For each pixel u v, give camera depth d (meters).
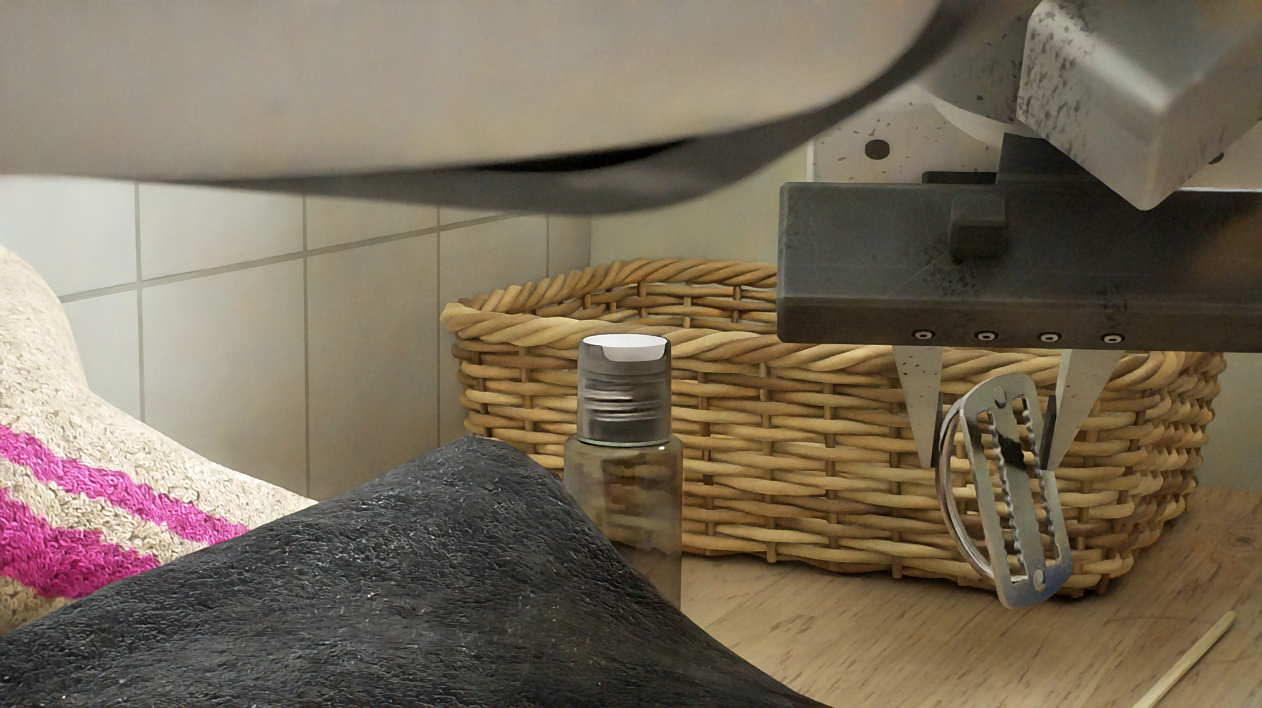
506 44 0.081
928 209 0.499
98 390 0.720
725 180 0.108
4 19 0.075
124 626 0.458
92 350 0.715
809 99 0.098
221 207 0.774
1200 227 0.493
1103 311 0.489
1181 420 0.799
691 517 0.785
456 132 0.085
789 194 0.503
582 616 0.501
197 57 0.077
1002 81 0.475
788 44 0.090
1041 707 0.634
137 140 0.081
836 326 0.505
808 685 0.652
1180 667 0.661
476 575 0.501
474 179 0.118
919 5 0.095
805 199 0.502
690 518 0.786
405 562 0.499
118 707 0.425
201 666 0.438
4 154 0.082
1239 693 0.649
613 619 0.511
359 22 0.078
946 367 0.726
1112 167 0.455
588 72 0.084
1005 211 0.478
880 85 0.100
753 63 0.090
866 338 0.511
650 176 0.110
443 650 0.452
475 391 0.809
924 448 0.678
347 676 0.433
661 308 0.965
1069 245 0.493
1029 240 0.495
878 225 0.499
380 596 0.482
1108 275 0.490
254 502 0.536
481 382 0.809
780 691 0.507
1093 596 0.751
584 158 0.124
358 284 0.861
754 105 0.094
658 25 0.084
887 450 0.745
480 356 0.807
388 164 0.088
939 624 0.716
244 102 0.080
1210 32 0.439
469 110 0.084
